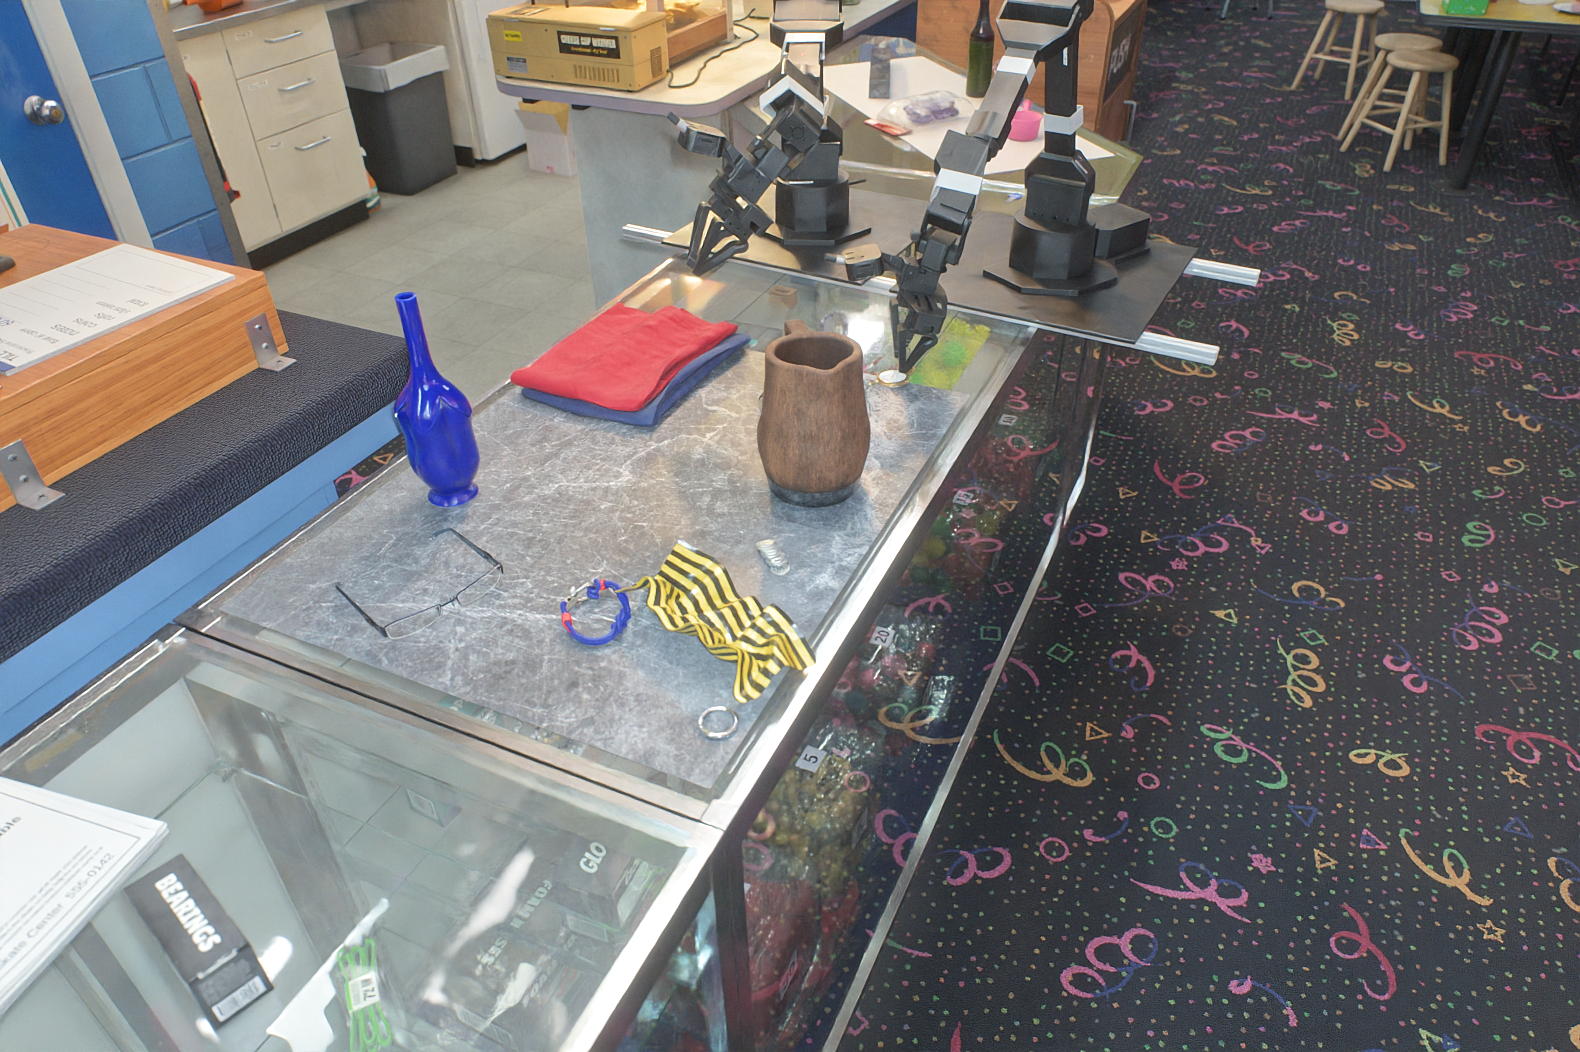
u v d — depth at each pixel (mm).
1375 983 1793
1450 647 2437
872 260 1356
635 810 899
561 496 1268
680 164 2956
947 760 1979
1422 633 2475
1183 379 3445
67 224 2704
